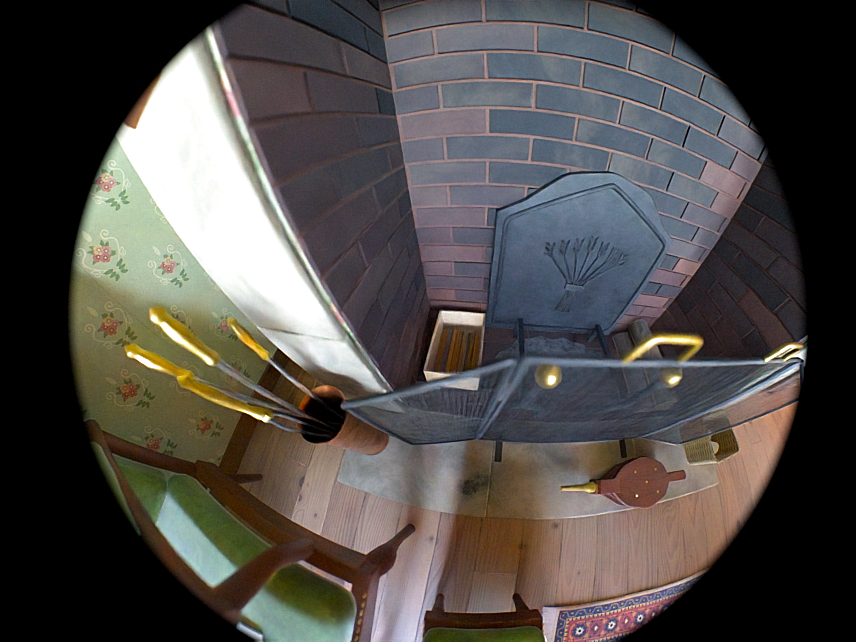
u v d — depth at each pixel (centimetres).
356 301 35.7
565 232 52.9
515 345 86.5
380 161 36.4
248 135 11.2
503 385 22.3
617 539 31.6
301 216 20.6
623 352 72.7
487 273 74.5
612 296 65.7
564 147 37.2
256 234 18.0
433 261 75.0
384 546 28.0
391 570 36.2
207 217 16.2
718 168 21.2
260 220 16.4
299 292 25.2
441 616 20.5
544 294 73.2
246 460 57.8
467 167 47.4
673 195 34.2
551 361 17.2
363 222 34.8
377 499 52.4
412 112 38.1
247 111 9.6
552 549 35.7
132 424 20.5
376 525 46.4
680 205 34.6
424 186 54.2
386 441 63.6
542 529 40.9
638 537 29.3
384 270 46.0
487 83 29.8
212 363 19.1
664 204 36.9
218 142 9.4
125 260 20.7
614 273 58.2
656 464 39.4
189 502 16.9
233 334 62.5
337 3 9.9
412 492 53.0
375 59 23.5
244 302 31.3
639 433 45.8
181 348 40.5
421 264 76.1
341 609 11.8
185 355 41.9
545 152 39.7
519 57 23.5
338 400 51.0
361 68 21.2
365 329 39.6
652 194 36.7
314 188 21.5
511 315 85.7
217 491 25.0
